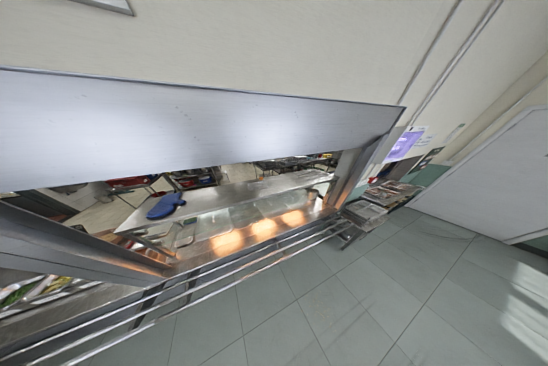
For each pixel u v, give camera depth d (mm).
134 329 551
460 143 1591
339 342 869
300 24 318
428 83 679
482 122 1417
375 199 1380
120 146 270
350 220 1227
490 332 889
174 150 325
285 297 1114
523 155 1287
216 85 325
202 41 270
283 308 1046
